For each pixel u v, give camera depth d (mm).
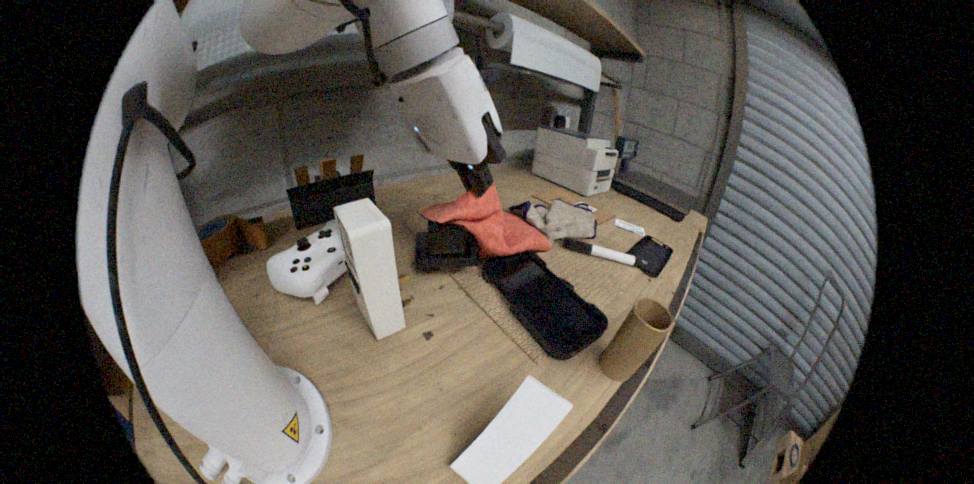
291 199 368
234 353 77
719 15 433
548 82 760
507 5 516
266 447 78
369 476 118
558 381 207
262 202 421
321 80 387
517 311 264
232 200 366
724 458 445
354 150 515
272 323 219
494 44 437
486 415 177
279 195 444
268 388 98
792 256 505
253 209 412
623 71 1008
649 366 212
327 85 401
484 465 123
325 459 116
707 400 801
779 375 376
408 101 209
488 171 298
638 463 631
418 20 134
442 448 149
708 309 1016
